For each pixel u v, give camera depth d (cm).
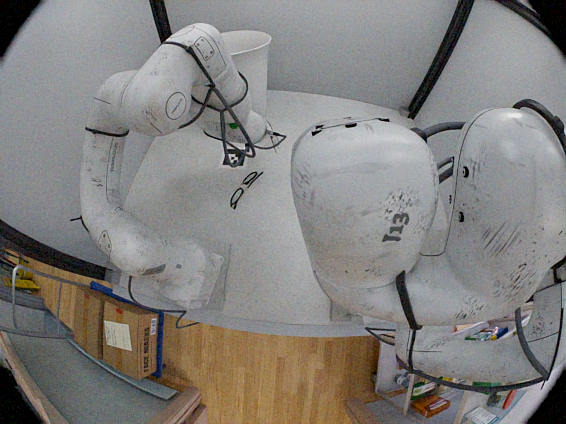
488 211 5.3
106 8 17.1
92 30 18.2
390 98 72.6
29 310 58.9
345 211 6.9
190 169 59.3
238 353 103.5
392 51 52.1
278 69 68.3
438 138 59.5
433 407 39.3
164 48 14.0
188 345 102.8
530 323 5.4
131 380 65.1
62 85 18.6
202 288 38.1
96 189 21.2
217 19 46.9
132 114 14.7
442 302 7.6
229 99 26.2
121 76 14.6
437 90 55.1
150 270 23.1
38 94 12.3
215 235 51.0
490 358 7.3
